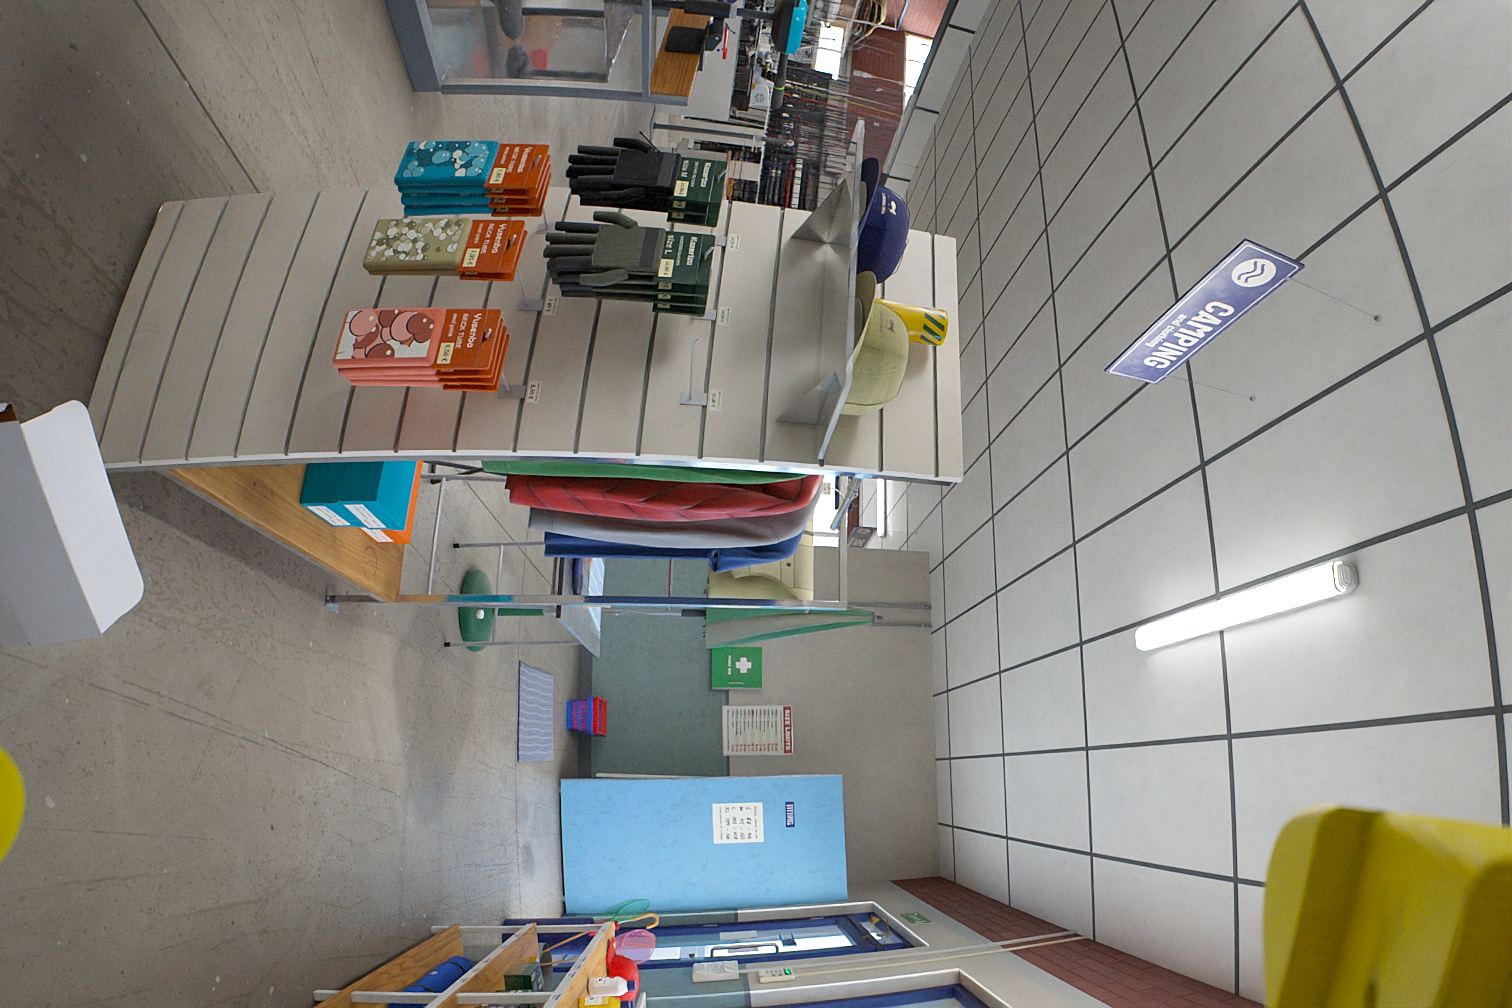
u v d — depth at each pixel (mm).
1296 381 2368
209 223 693
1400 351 1920
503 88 1516
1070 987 2976
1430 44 1558
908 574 6613
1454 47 1484
